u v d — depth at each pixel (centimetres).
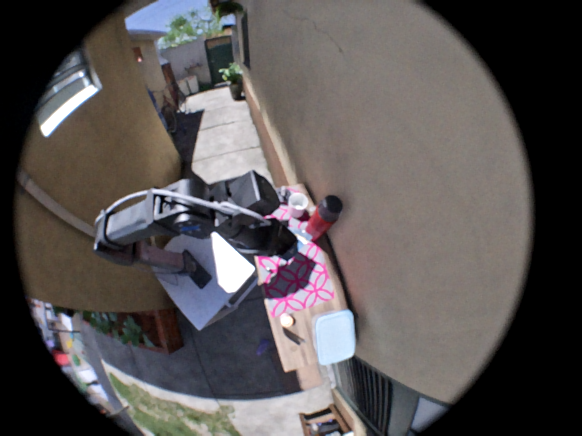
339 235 51.9
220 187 21.1
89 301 24.1
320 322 37.3
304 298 49.9
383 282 30.0
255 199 18.8
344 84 25.8
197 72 319.8
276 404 63.3
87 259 32.0
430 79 6.5
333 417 39.2
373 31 8.1
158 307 79.4
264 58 75.3
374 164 27.8
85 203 35.3
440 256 13.9
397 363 17.6
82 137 25.6
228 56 302.3
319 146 51.0
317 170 58.4
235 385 74.8
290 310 47.9
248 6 45.9
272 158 143.5
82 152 28.7
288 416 52.6
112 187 59.0
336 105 32.8
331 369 82.6
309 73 37.1
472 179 6.8
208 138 218.4
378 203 29.6
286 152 95.4
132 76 50.2
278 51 49.8
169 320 91.8
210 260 58.2
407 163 18.9
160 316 83.2
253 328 105.6
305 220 64.1
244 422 45.1
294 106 60.3
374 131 24.3
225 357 90.2
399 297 23.8
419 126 13.4
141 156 92.5
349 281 48.3
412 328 17.4
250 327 106.0
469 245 8.0
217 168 184.5
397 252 25.2
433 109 9.3
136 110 73.7
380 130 22.5
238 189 21.0
